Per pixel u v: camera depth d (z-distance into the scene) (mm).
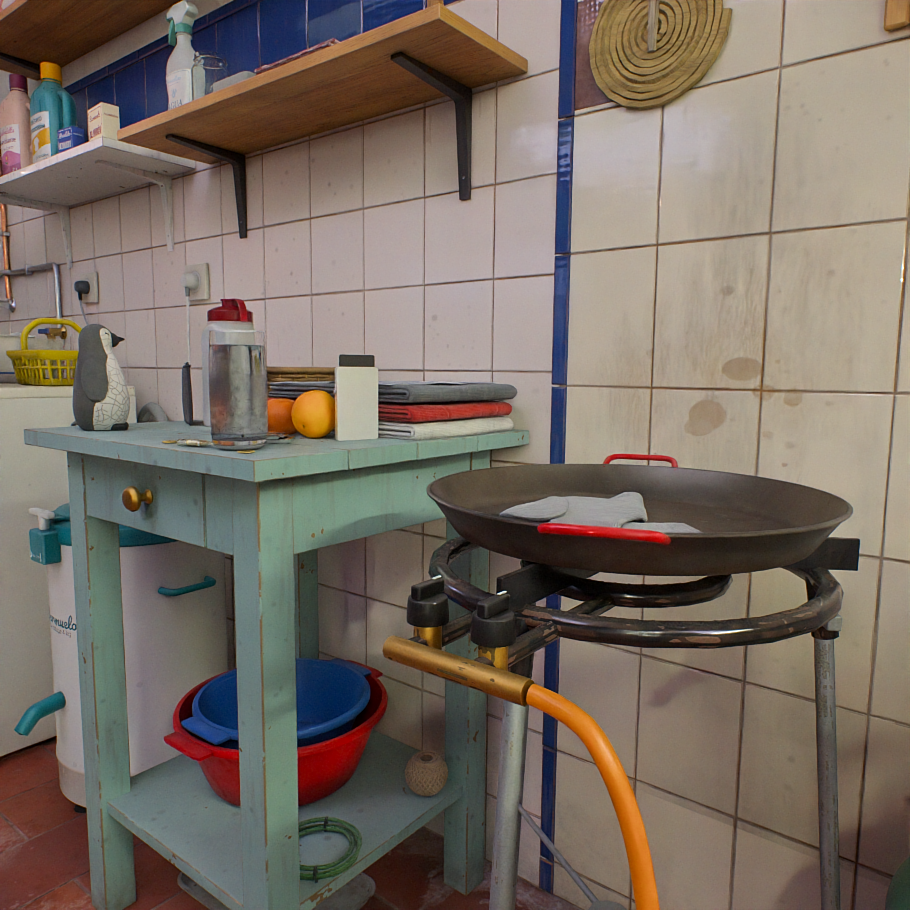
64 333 2157
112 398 1071
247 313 1161
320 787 1140
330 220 1426
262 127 1389
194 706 1178
